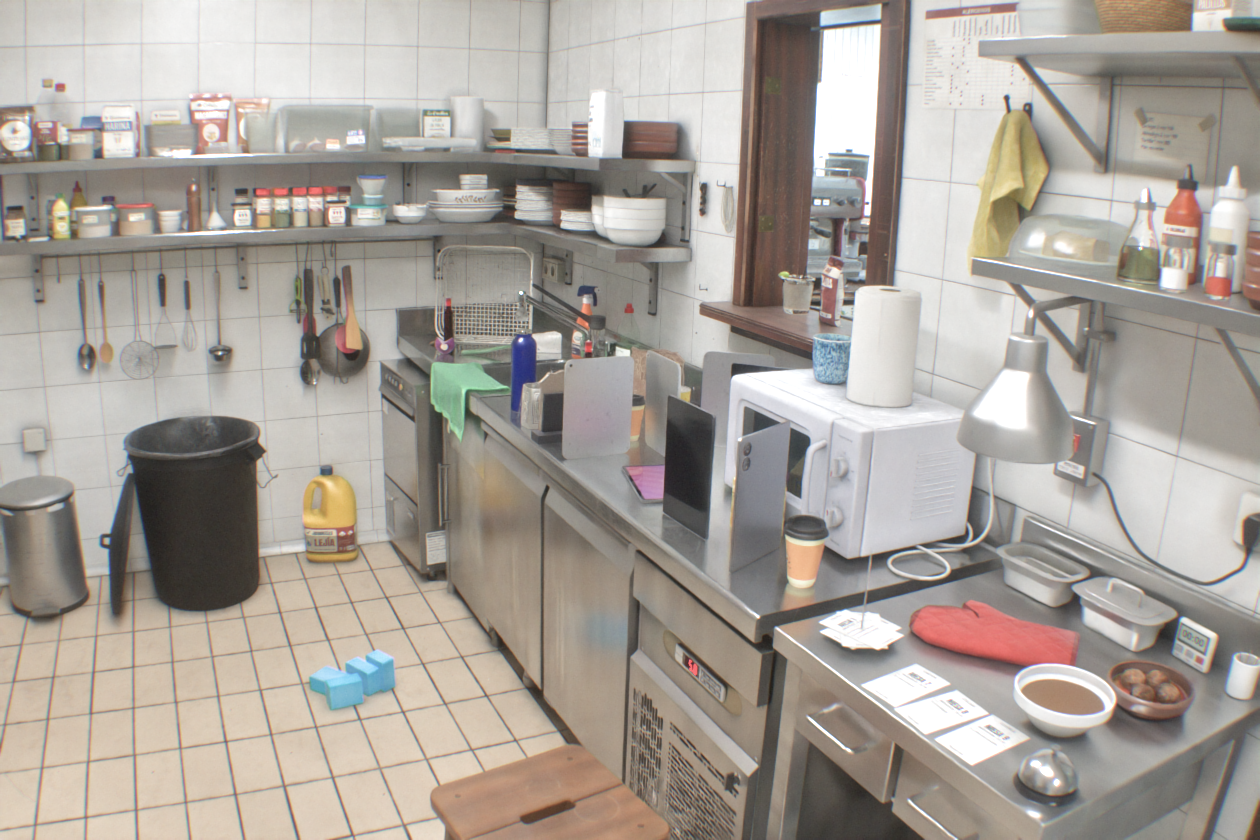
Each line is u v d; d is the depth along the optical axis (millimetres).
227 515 3185
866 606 1639
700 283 2869
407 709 2745
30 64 2942
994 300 1849
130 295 3293
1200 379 1444
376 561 3737
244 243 3424
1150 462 1545
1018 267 1479
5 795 2151
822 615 1606
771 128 2540
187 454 3037
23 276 3102
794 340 2299
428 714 2727
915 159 2011
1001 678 1399
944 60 1895
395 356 3803
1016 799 1110
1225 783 1307
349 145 3310
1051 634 1485
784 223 2629
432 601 3432
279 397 3633
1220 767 1297
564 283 3799
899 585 1736
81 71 3028
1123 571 1583
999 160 1676
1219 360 1409
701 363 2903
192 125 3045
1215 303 1182
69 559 3114
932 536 1877
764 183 2571
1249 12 1120
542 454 2434
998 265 1517
